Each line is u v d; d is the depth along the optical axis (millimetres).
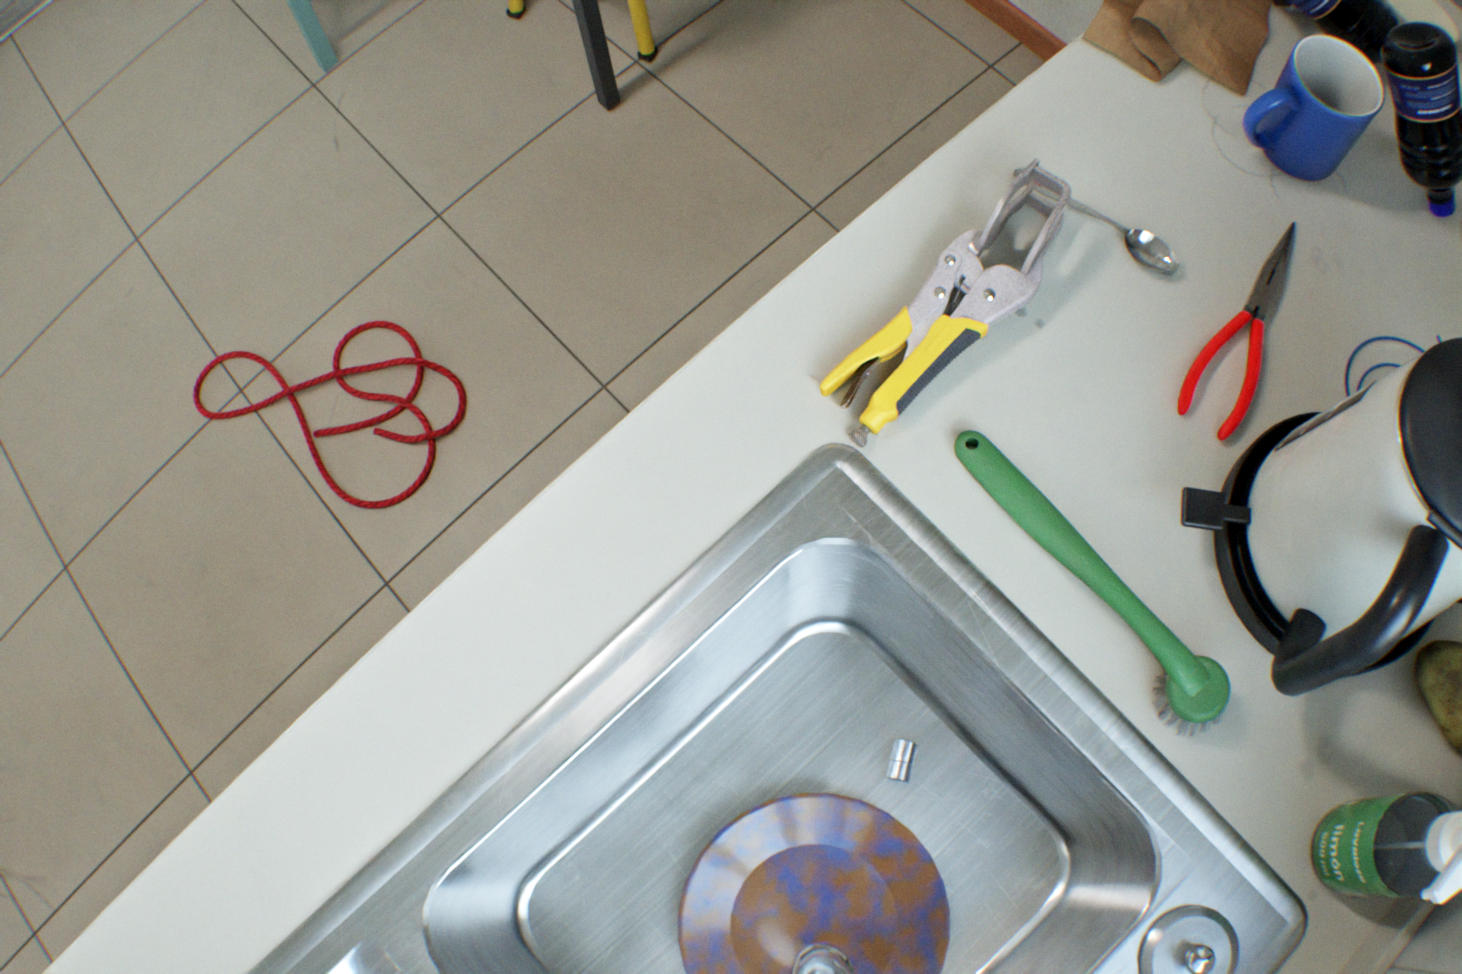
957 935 804
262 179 1887
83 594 1669
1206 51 816
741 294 1772
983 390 747
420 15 1982
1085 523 718
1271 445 711
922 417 743
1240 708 678
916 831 828
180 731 1598
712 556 717
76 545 1695
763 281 1777
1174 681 652
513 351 1759
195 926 658
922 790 837
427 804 681
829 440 741
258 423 1743
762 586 721
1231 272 768
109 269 1853
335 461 1718
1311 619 628
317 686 1614
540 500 736
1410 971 555
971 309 736
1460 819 504
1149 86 818
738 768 848
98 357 1799
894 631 809
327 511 1694
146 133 1944
